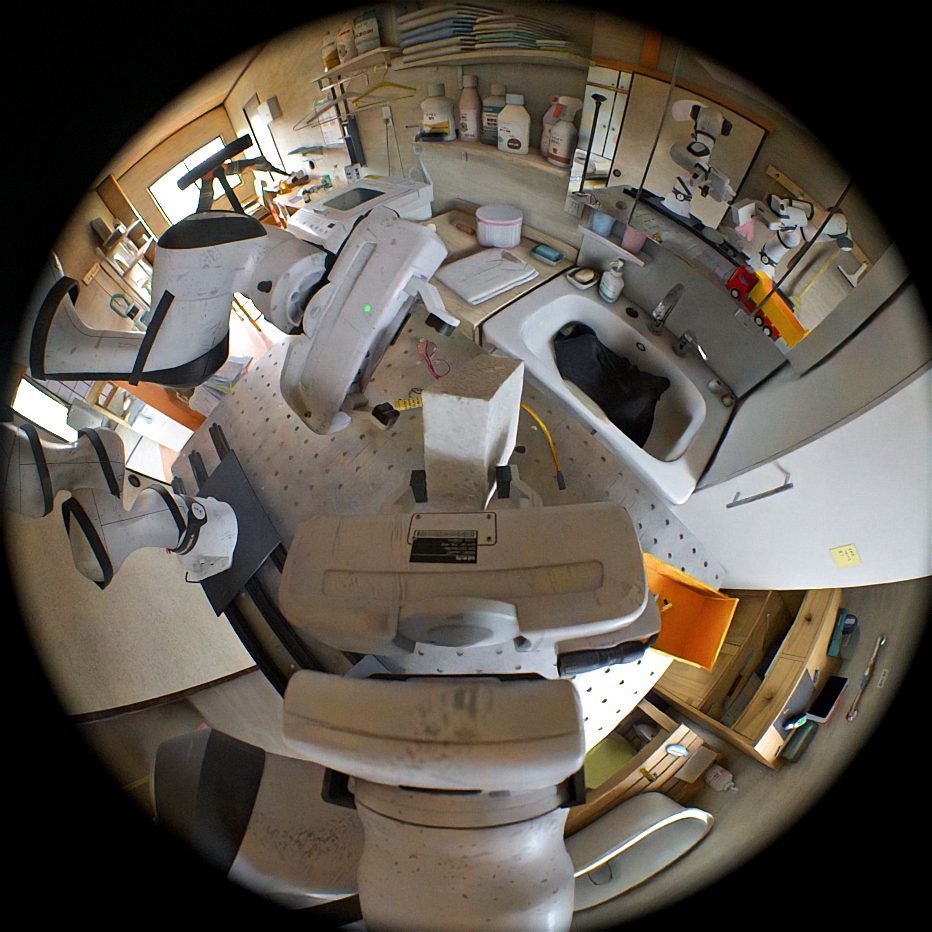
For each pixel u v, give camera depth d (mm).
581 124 321
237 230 139
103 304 583
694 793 419
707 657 324
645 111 204
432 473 188
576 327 908
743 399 699
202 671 462
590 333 914
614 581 126
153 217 1208
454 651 484
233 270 164
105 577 164
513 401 222
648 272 691
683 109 147
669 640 401
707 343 700
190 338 166
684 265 575
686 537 531
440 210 1104
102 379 112
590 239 749
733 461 547
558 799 54
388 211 170
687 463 659
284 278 180
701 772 452
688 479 647
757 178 168
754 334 533
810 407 316
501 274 814
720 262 389
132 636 306
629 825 331
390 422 235
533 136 520
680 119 174
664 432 840
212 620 651
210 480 549
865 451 174
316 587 130
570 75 247
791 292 286
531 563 138
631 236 582
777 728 294
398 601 126
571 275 849
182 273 119
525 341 859
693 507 691
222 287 164
